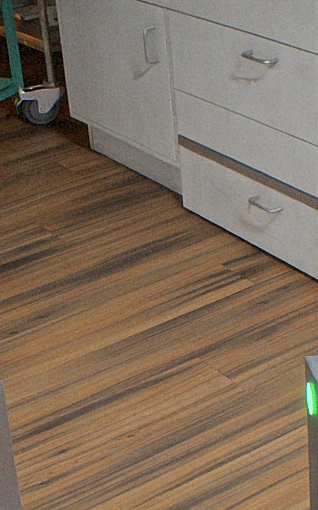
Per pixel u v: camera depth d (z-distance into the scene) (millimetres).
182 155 2737
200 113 2589
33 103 3433
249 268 2550
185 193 2799
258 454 1953
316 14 2080
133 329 2362
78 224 2830
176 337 2319
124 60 2791
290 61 2215
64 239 2763
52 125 3477
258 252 2614
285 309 2377
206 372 2196
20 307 2487
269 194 2479
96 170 3126
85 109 3085
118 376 2212
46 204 2955
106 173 3101
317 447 136
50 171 3150
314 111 2216
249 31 2291
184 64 2560
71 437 2048
